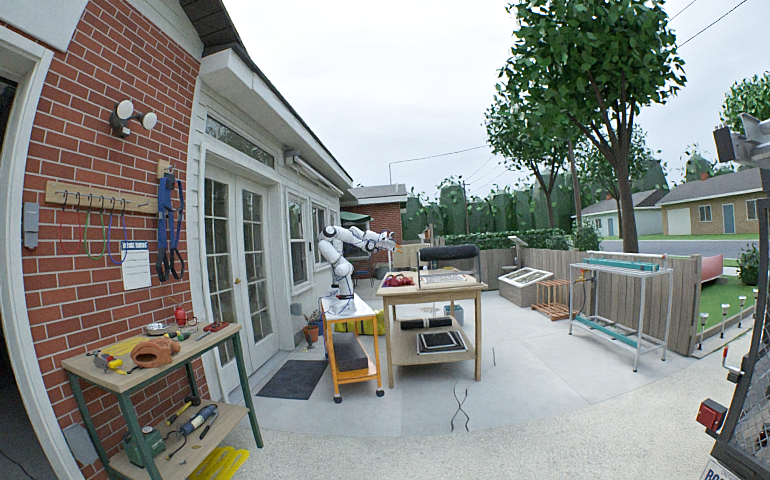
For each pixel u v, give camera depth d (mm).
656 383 1453
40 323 603
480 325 2291
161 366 857
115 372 710
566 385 1896
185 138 1698
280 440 1582
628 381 1642
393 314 3751
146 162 1337
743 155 303
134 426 647
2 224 473
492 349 2969
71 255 821
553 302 4119
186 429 1084
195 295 1764
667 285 1924
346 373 2235
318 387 2404
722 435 394
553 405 1676
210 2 1430
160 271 1362
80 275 865
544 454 1208
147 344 807
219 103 2103
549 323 3501
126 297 1151
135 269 1234
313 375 2657
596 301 2935
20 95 482
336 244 2973
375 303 6073
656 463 771
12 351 473
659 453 823
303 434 1671
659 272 1725
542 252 4910
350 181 6939
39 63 490
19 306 499
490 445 1413
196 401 1405
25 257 567
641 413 1219
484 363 2641
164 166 1478
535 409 1688
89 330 870
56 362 640
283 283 3391
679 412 1031
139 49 1116
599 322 3113
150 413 1123
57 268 735
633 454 922
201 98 1844
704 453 614
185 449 980
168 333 1167
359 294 7294
